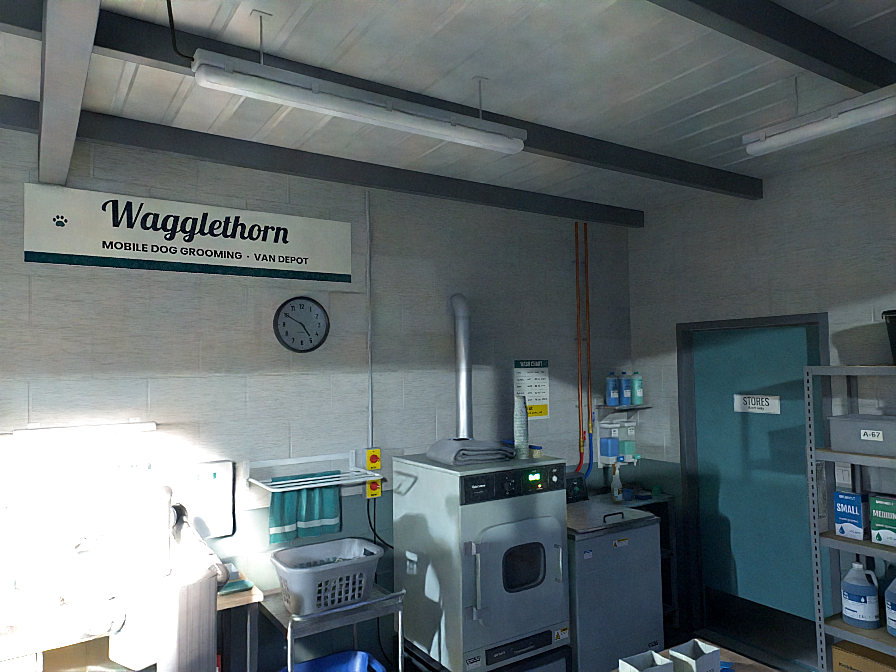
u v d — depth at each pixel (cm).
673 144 329.1
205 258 312.7
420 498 330.8
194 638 203.3
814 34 214.3
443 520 312.1
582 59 236.8
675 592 439.3
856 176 351.9
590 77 250.4
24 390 272.1
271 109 276.1
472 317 400.6
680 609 443.2
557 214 425.7
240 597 266.8
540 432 427.4
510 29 213.7
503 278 415.5
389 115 222.5
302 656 332.4
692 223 436.7
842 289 356.9
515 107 277.7
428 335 382.3
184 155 298.2
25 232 273.6
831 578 361.0
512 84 255.1
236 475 317.7
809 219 372.1
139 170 299.7
